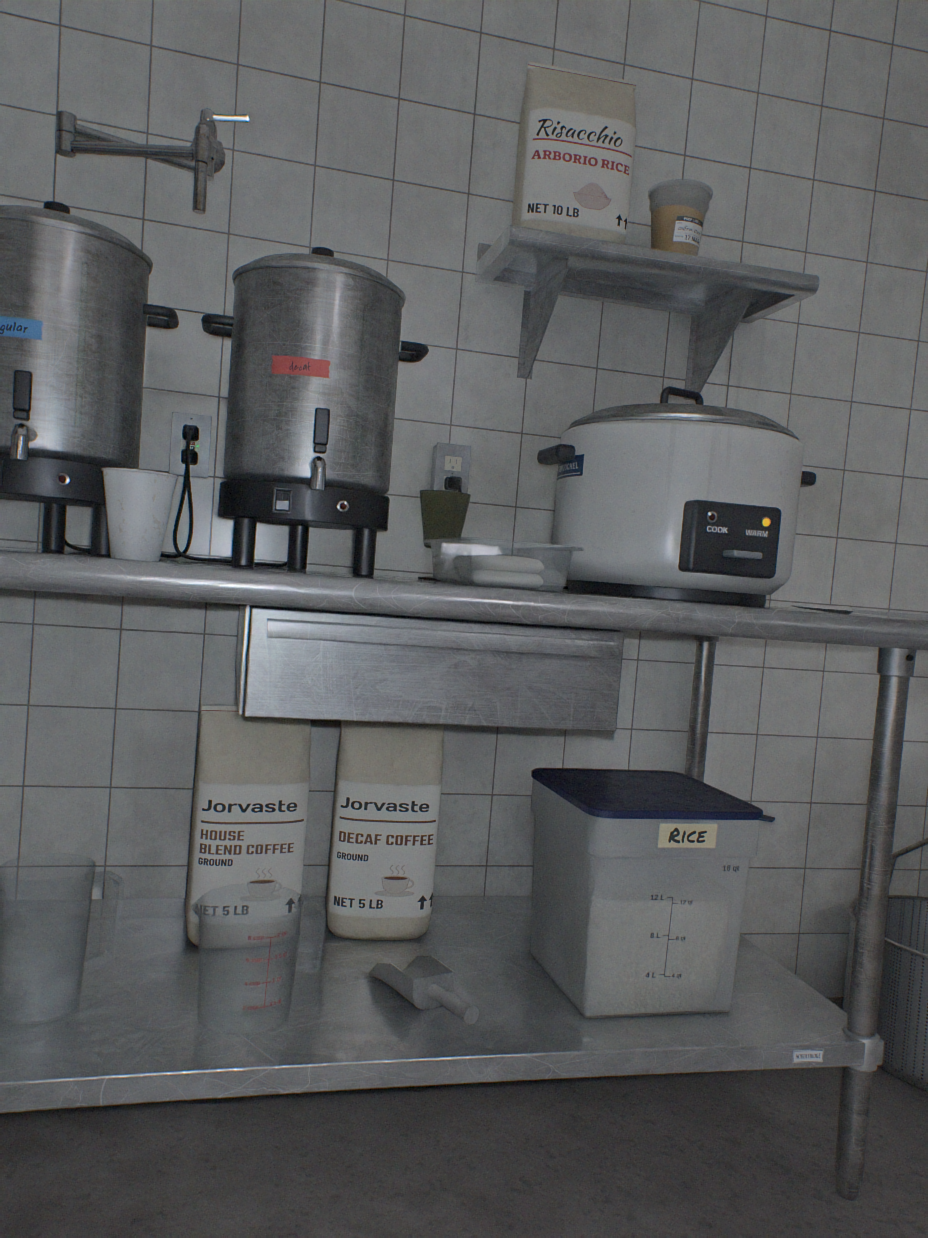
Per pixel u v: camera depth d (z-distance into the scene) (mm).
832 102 2099
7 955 1547
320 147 1853
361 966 1600
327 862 1951
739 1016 1531
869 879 1484
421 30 1883
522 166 1795
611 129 1789
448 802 2003
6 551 1136
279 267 1430
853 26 2098
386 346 1501
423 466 1942
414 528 1946
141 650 1837
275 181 1837
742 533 1480
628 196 1821
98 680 1823
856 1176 1502
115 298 1401
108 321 1395
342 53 1851
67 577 1140
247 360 1461
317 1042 1340
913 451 2207
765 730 2168
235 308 1499
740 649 2139
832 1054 1473
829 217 2117
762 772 2173
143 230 1788
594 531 1560
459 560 1469
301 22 1830
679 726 2117
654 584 1534
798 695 2181
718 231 2058
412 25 1878
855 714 2219
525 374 1965
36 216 1328
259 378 1448
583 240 1732
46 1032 1317
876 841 1478
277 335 1435
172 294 1807
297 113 1839
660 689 2100
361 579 1234
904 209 2158
